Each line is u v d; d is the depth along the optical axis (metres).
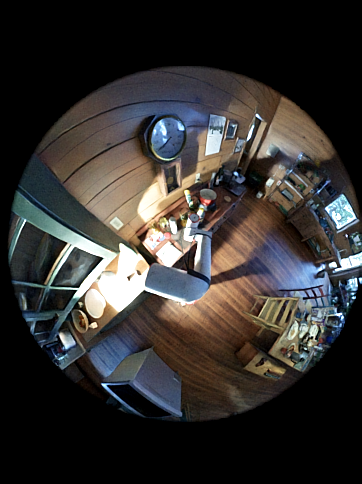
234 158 1.197
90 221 0.356
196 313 1.425
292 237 1.971
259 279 1.606
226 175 1.197
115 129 0.208
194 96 0.207
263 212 2.235
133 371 0.507
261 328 1.201
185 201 1.132
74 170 0.207
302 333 0.485
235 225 2.042
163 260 0.871
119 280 0.777
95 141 0.190
